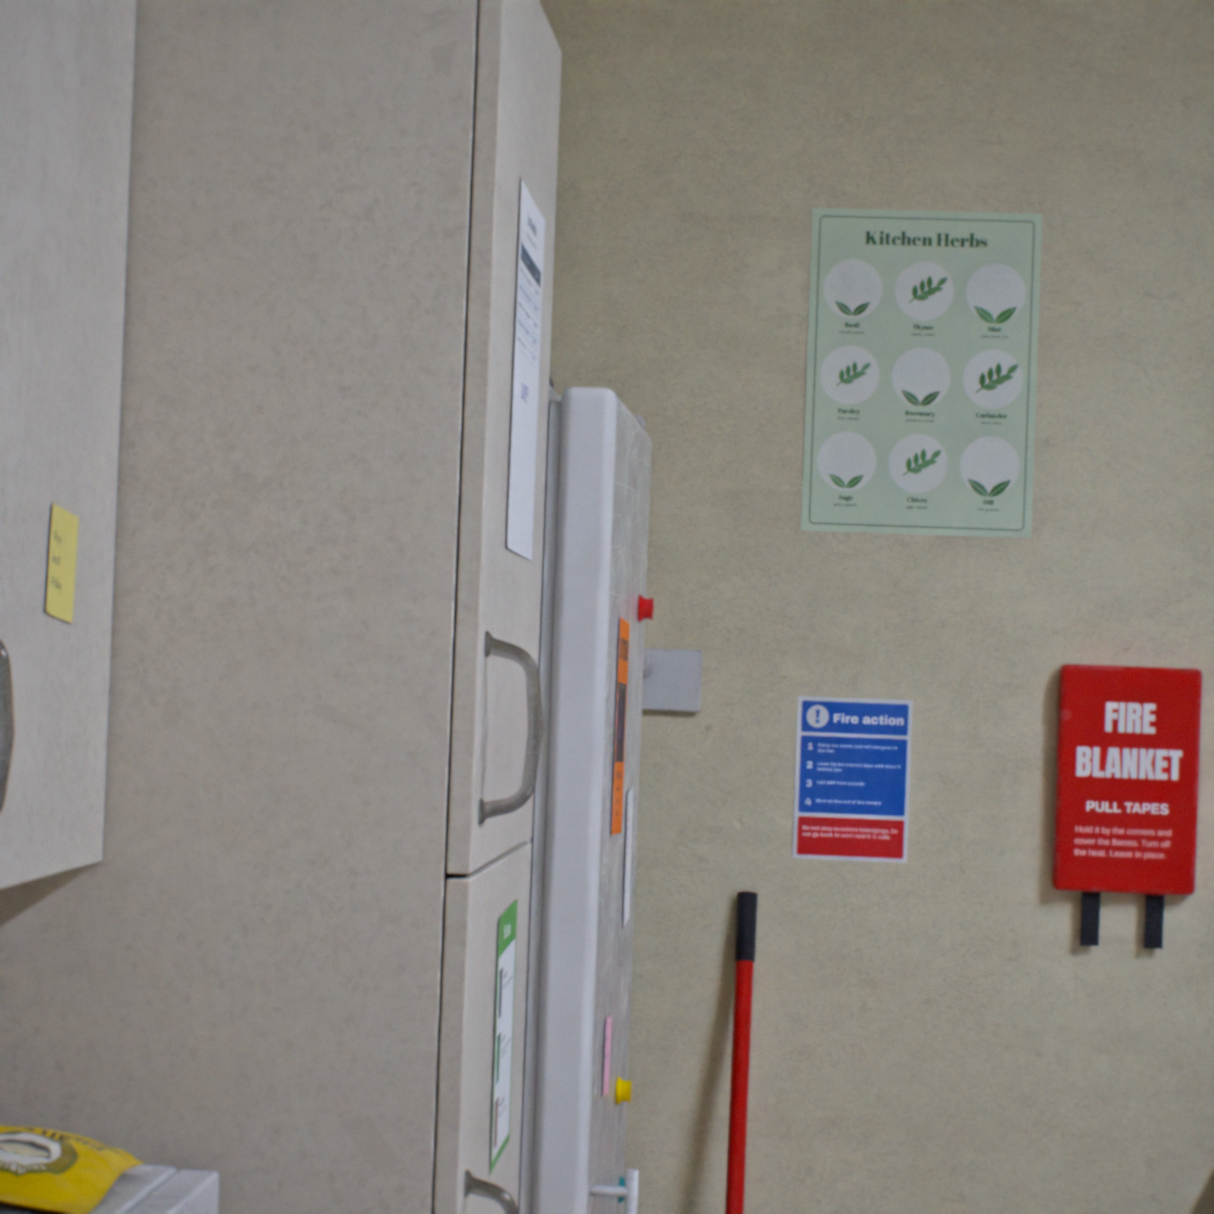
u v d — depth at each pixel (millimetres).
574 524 2858
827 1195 4033
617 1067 3232
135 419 2359
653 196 4071
